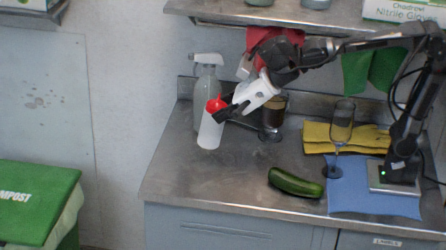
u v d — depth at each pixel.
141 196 1.529
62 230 1.873
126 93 1.939
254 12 1.494
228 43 1.786
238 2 1.542
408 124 1.473
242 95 1.448
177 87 1.877
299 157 1.676
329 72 1.788
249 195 1.531
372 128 1.784
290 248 1.568
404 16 1.461
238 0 1.553
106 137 2.051
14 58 1.924
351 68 1.533
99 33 1.832
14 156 2.160
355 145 1.724
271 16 1.479
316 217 1.480
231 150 1.687
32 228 1.778
